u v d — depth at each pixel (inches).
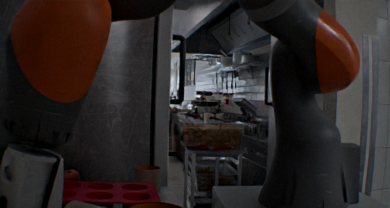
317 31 27.29
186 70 352.66
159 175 40.57
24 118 14.30
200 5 121.24
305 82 30.89
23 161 14.39
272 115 85.14
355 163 31.57
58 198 17.06
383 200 56.48
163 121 45.31
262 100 170.86
